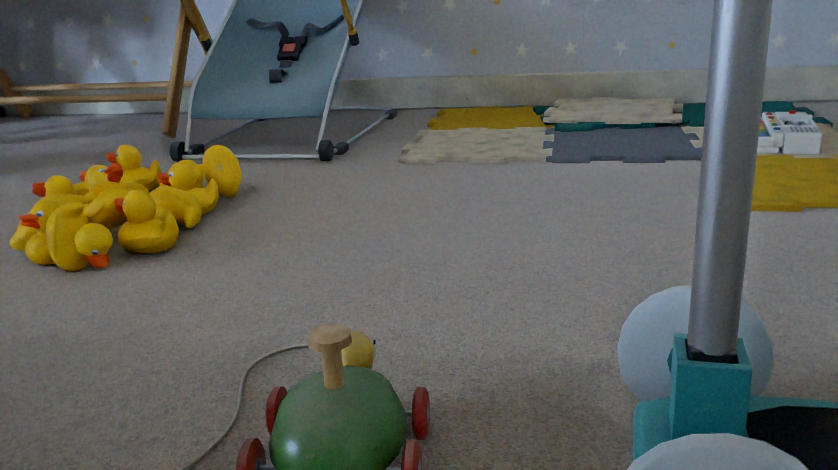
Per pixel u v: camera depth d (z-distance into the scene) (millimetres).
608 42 1969
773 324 744
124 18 2214
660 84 1967
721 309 444
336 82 1584
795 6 1853
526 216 1119
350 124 1933
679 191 1203
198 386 685
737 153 411
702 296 447
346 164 1504
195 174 1193
